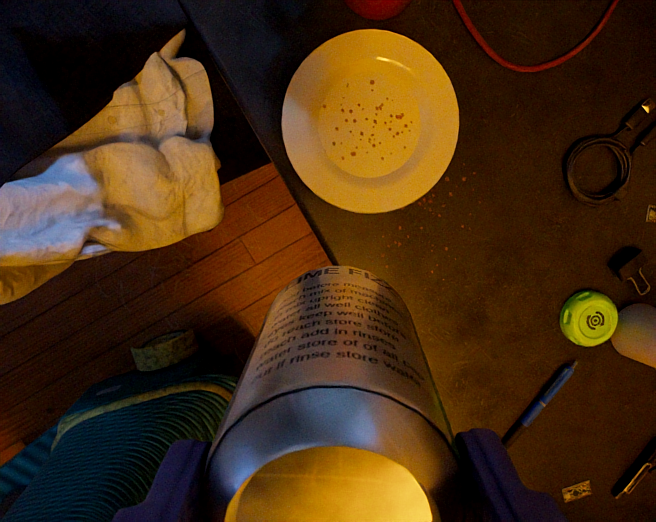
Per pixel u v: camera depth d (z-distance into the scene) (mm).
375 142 460
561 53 469
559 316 509
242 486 106
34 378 1203
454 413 514
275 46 443
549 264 500
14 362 1193
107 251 681
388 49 438
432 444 109
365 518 110
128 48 652
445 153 456
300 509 110
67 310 1187
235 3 435
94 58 636
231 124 732
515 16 460
